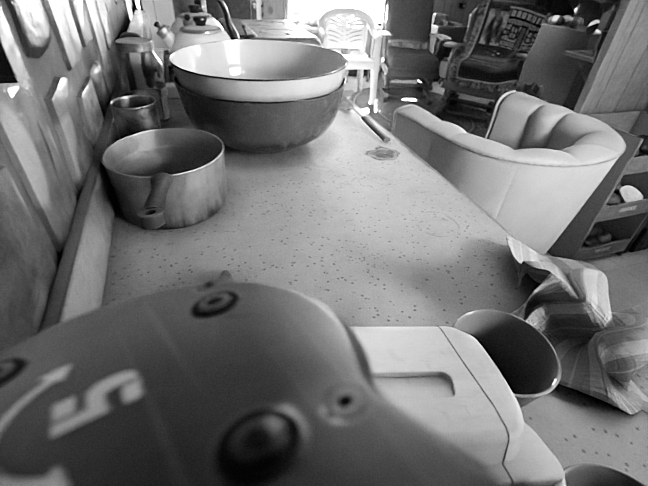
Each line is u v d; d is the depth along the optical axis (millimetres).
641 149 1655
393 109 3796
